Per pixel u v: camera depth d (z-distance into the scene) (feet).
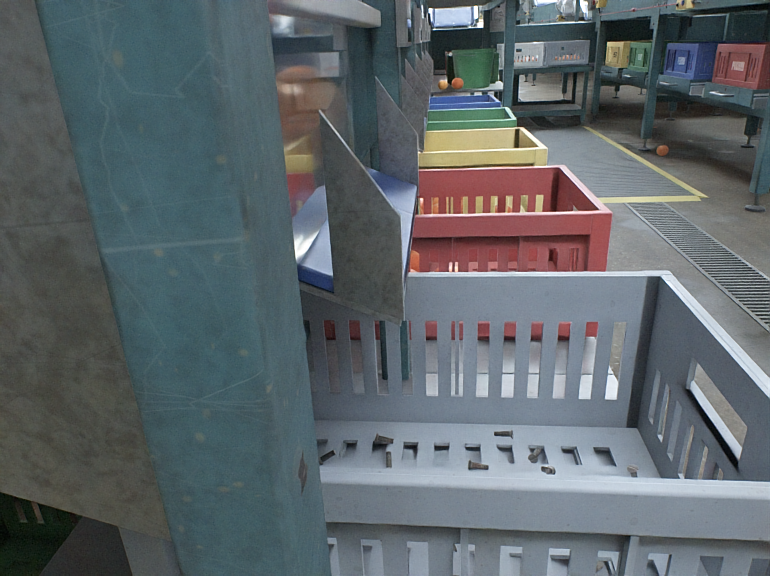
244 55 0.394
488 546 1.057
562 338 2.687
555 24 15.063
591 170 9.661
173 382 0.450
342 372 2.023
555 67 14.046
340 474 1.014
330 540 1.600
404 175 1.706
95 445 0.559
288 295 0.504
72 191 0.457
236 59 0.378
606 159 10.429
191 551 0.522
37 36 0.413
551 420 2.012
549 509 0.975
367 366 2.002
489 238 2.508
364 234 0.911
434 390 2.353
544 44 14.301
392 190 1.572
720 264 5.689
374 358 1.987
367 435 2.020
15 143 0.446
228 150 0.375
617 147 11.431
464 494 0.981
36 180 0.456
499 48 14.584
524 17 28.361
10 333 0.516
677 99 10.724
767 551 0.996
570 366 1.921
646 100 10.819
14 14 0.408
